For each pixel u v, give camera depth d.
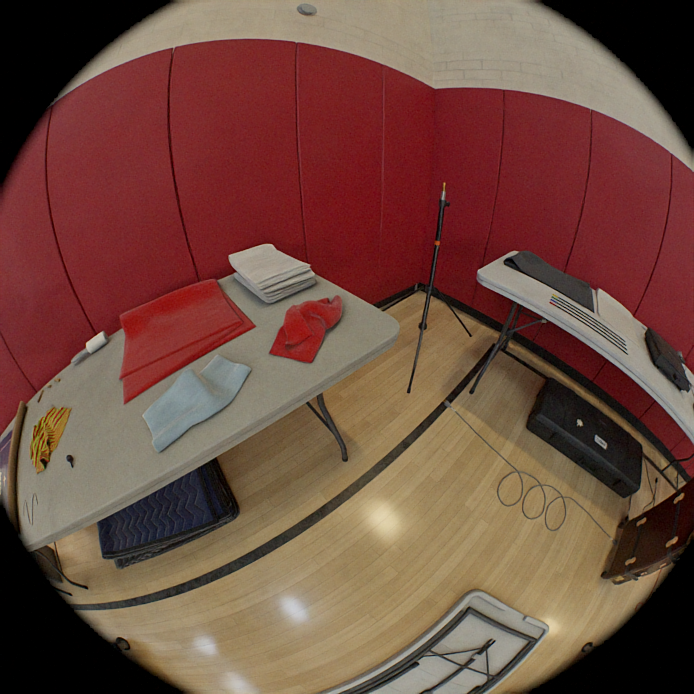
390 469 1.015
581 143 0.572
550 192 0.944
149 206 0.586
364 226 1.410
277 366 0.518
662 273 0.486
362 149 1.071
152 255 0.700
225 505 0.756
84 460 0.253
